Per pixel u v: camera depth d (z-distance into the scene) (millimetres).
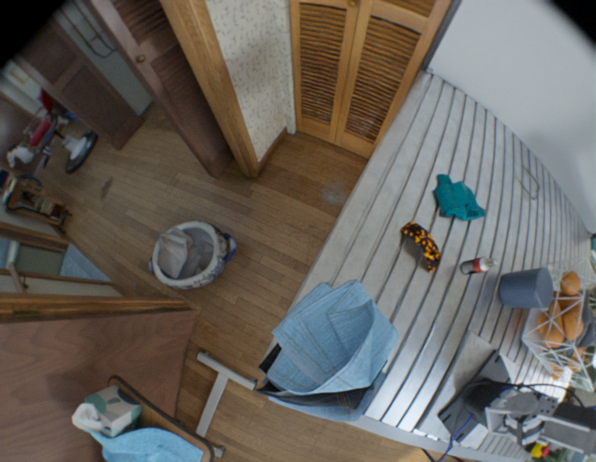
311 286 395
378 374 363
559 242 409
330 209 1283
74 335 393
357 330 362
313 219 1280
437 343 394
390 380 391
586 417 103
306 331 374
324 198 1285
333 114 1011
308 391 319
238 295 1260
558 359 307
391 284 397
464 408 367
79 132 1307
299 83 850
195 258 1169
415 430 387
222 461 1218
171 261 1058
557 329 292
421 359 393
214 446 1222
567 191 401
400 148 409
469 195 382
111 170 1285
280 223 1277
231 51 448
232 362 1246
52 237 1027
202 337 1249
